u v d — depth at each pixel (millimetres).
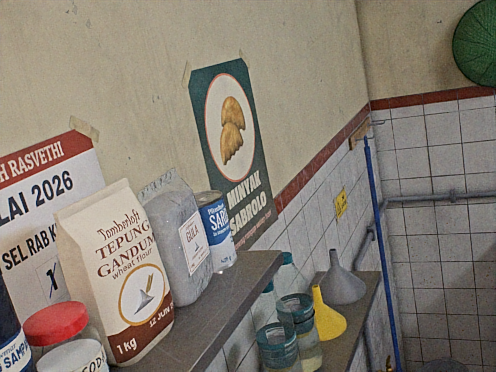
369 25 2435
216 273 830
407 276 2783
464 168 2491
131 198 654
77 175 751
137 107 890
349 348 1254
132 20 893
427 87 2432
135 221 638
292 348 1061
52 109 718
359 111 2346
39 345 530
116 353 614
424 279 2753
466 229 2584
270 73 1434
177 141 994
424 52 2386
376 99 2535
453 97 2404
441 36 2339
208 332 667
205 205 808
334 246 1865
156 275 662
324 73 1896
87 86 784
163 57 971
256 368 1234
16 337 472
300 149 1611
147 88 919
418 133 2516
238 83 1247
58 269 707
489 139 2407
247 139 1271
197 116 1065
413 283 2784
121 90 855
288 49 1575
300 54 1671
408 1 2341
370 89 2530
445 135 2473
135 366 627
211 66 1132
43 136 701
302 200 1597
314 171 1718
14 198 651
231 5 1244
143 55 915
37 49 702
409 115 2504
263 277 794
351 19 2327
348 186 2091
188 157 1026
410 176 2599
